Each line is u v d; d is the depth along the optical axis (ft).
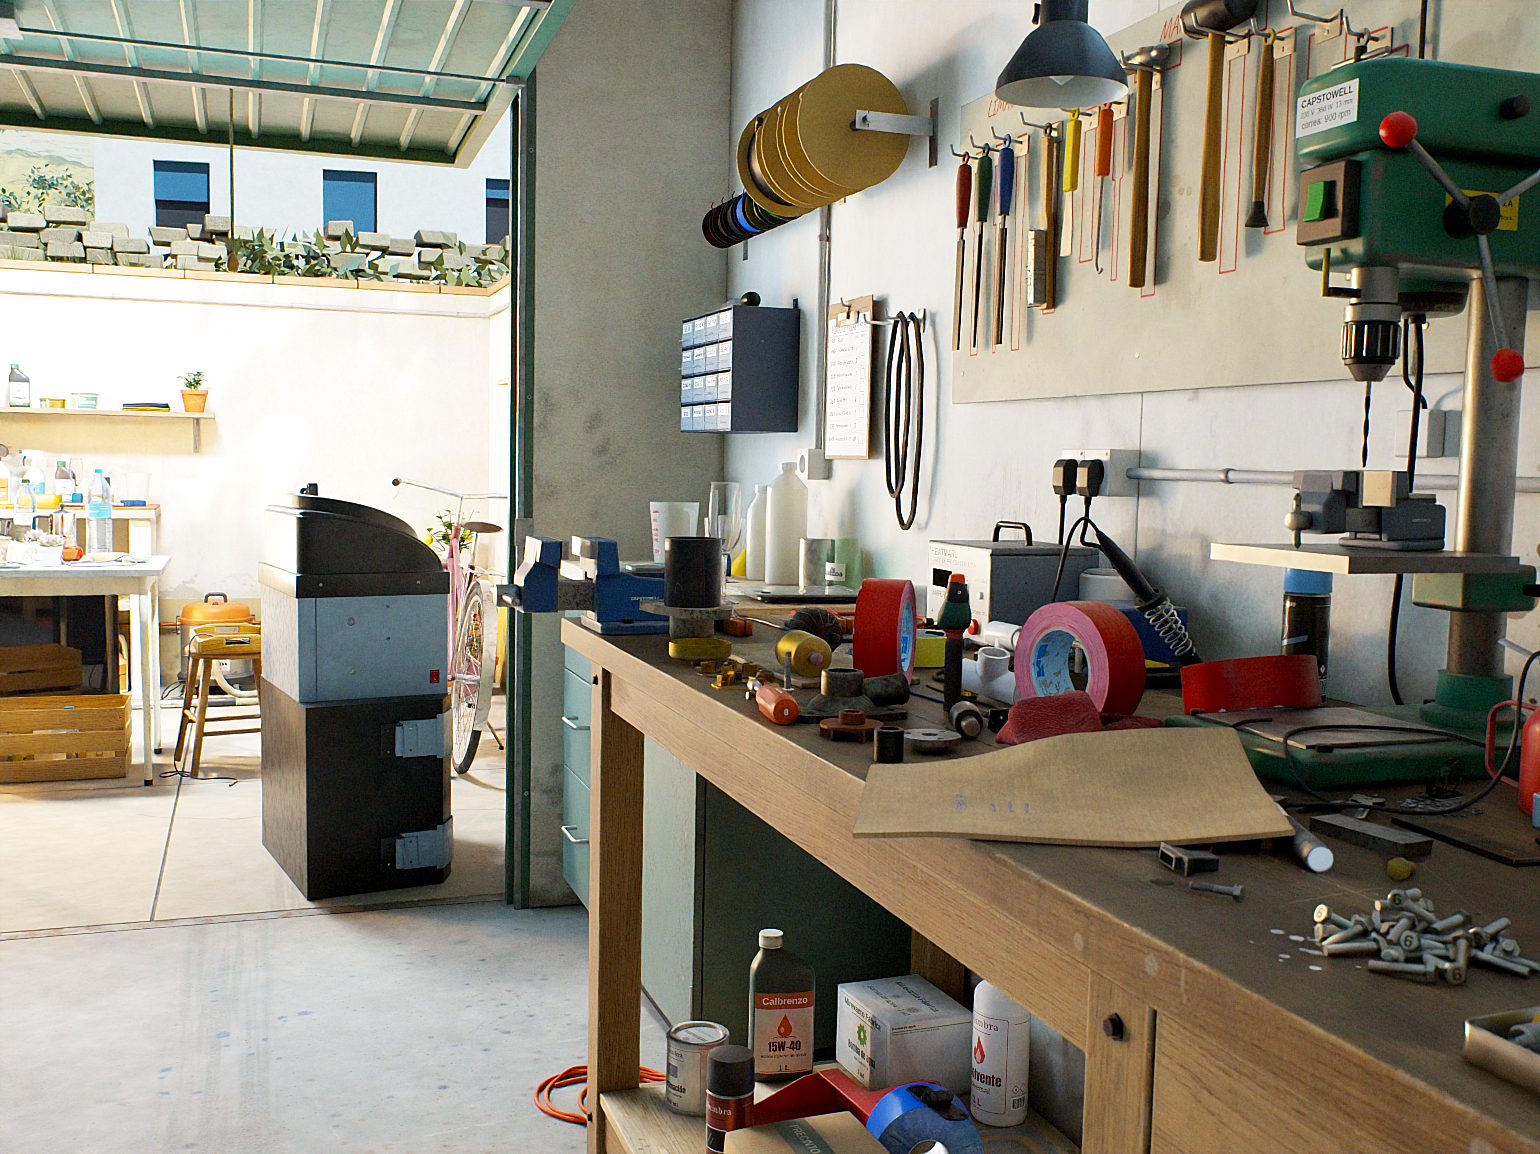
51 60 10.785
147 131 12.785
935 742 4.259
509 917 12.068
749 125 9.625
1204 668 4.623
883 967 8.877
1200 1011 2.525
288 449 23.779
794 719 4.694
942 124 8.568
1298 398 5.682
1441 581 4.364
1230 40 5.891
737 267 12.172
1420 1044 2.187
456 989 10.424
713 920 8.480
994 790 3.719
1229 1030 2.451
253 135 12.974
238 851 13.866
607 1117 7.516
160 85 11.584
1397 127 3.763
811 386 10.594
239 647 16.929
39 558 16.987
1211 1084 2.719
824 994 8.760
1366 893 2.965
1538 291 4.503
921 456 8.870
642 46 12.014
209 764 17.642
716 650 5.946
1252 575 5.951
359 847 12.566
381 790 12.620
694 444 12.451
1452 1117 1.996
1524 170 4.174
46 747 16.511
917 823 3.413
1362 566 3.913
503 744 19.241
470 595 18.069
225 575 23.622
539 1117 8.440
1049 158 7.143
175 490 23.263
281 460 23.758
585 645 7.138
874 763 4.137
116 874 13.038
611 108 11.972
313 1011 9.958
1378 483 4.241
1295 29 5.530
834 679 4.837
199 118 12.417
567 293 11.981
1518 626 4.705
